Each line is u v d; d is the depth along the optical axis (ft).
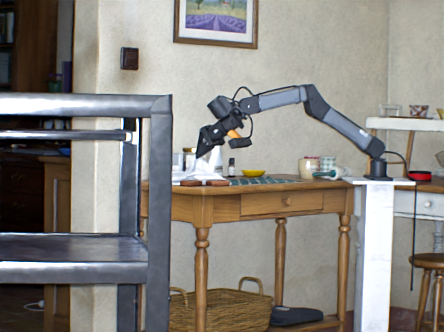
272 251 15.007
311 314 13.879
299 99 12.454
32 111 7.910
